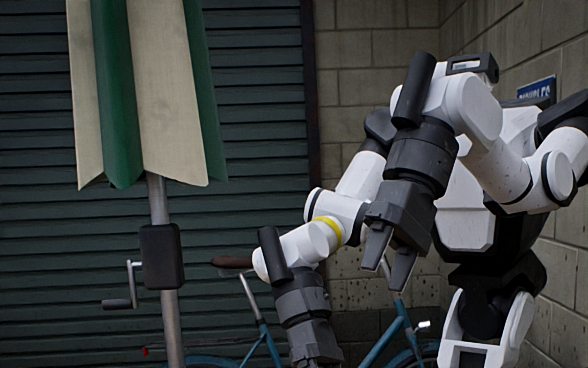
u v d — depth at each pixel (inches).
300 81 157.04
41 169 158.94
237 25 152.95
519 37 99.73
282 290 44.63
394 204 34.21
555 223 90.16
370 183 56.79
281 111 158.49
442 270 165.32
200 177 54.11
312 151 157.81
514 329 59.85
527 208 43.26
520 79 100.47
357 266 167.59
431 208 36.56
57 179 158.96
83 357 170.69
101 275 165.59
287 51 155.93
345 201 53.81
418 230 35.79
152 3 50.99
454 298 64.13
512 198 42.07
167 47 51.72
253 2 151.93
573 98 50.88
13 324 168.10
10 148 156.43
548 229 92.54
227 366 115.00
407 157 35.11
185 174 53.83
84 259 164.29
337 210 53.59
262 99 157.49
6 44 150.65
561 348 90.22
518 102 58.26
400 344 173.76
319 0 151.02
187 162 53.64
